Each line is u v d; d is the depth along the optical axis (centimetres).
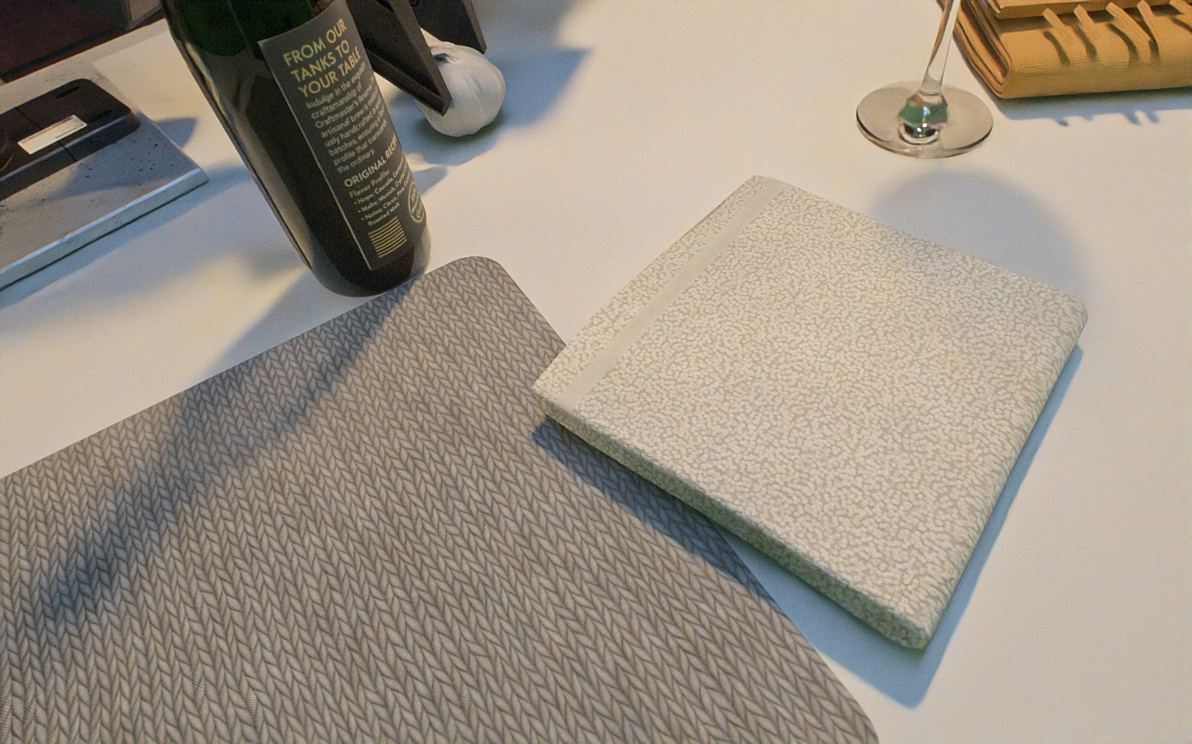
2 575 25.1
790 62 42.3
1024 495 24.0
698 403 24.7
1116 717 19.7
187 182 38.9
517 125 40.6
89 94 43.2
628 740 20.1
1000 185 33.9
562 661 21.6
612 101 41.3
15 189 38.9
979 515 21.7
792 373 25.3
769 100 40.0
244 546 25.0
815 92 40.1
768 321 27.0
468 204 36.5
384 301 32.1
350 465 26.7
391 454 26.9
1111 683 20.3
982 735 19.8
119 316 33.5
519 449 26.5
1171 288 29.1
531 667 21.6
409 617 22.9
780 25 45.1
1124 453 24.7
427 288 32.3
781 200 31.5
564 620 22.4
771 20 45.6
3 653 23.3
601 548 23.8
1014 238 31.6
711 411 24.5
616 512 24.6
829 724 19.9
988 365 25.0
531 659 21.7
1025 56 36.1
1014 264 30.7
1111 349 27.5
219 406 29.1
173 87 46.9
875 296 27.4
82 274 35.7
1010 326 26.0
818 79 40.9
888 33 43.4
